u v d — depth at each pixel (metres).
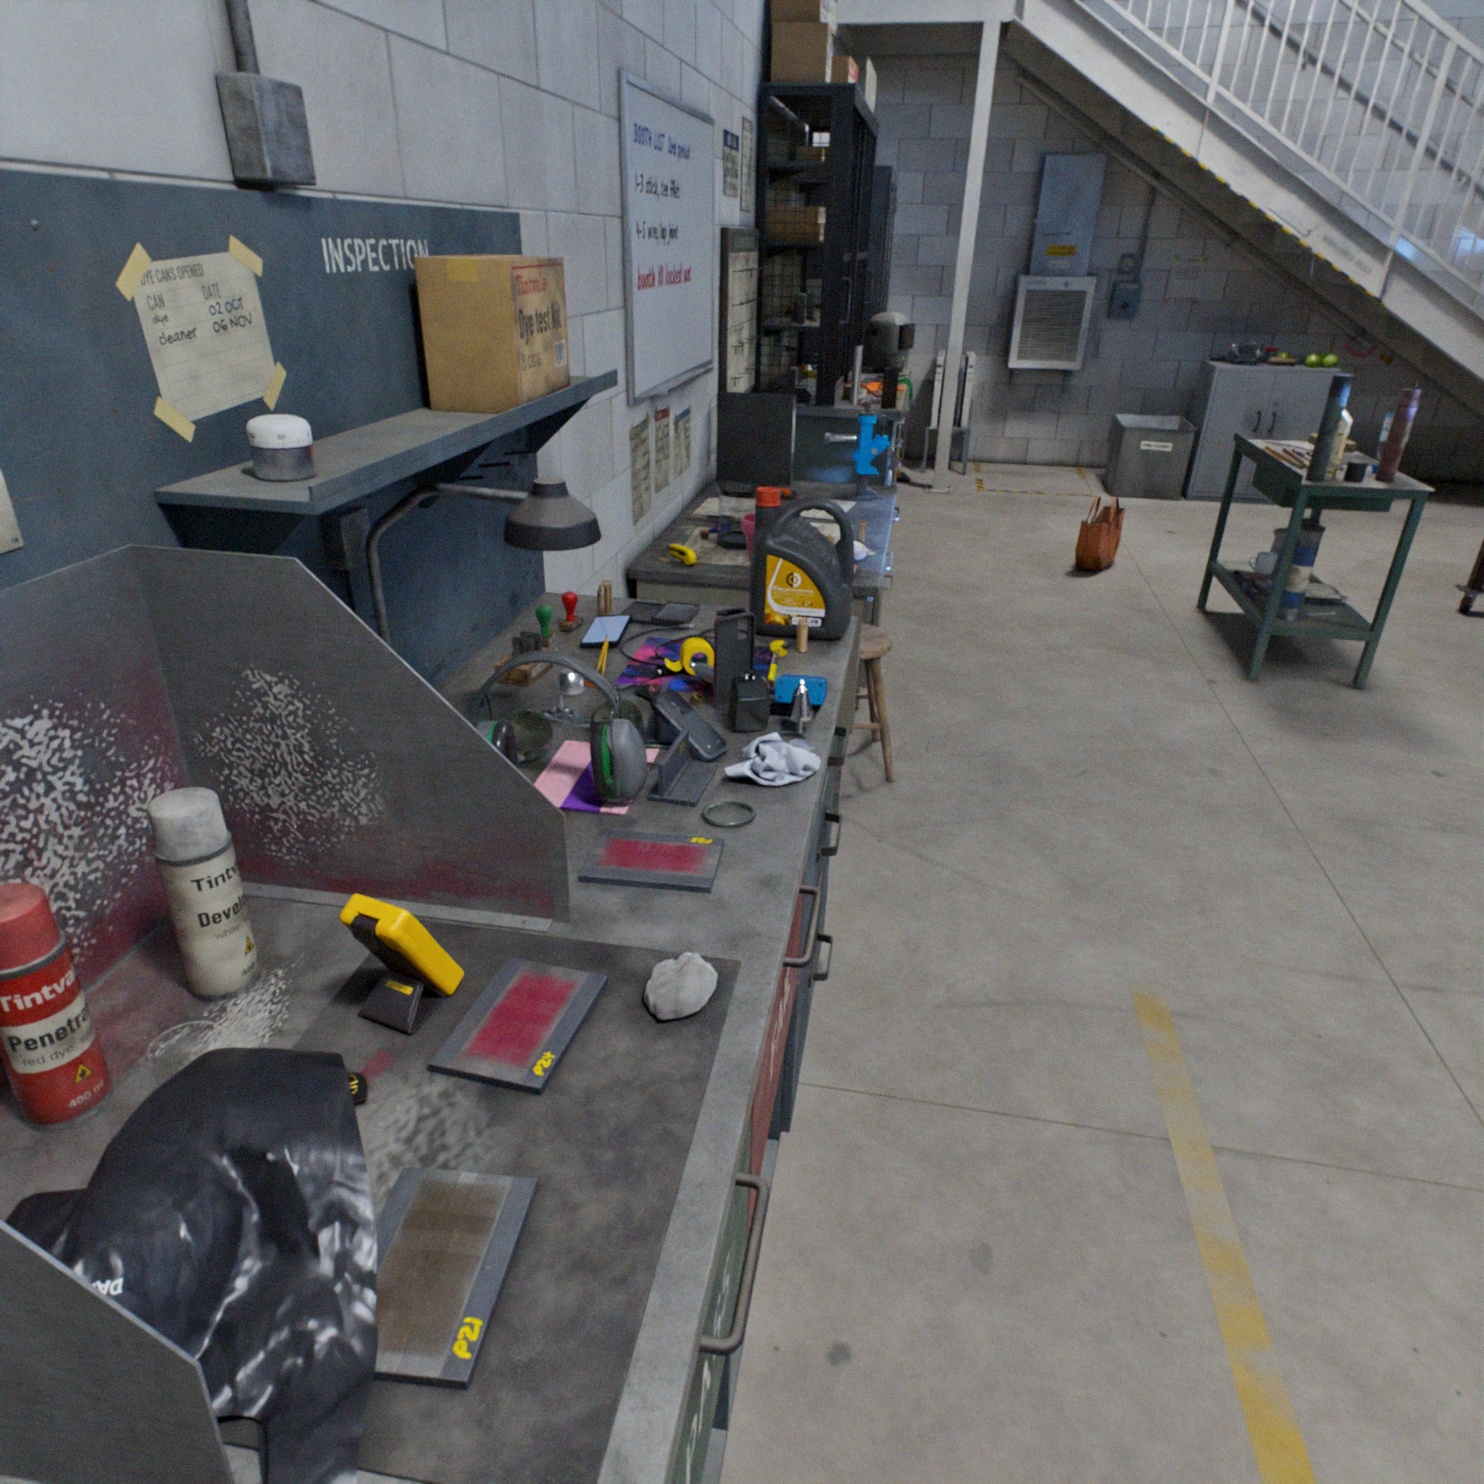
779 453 3.842
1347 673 4.342
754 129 4.188
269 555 1.105
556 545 1.290
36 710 0.944
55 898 0.987
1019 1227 1.865
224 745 1.125
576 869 1.249
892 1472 1.498
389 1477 0.644
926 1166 1.979
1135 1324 1.709
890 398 4.620
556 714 1.635
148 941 1.109
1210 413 6.972
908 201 7.678
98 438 0.988
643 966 1.080
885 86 7.402
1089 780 3.423
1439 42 6.811
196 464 1.121
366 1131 0.877
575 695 1.722
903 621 4.824
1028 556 5.878
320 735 1.097
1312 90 6.074
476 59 1.737
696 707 1.690
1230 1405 1.600
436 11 1.594
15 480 0.905
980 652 4.478
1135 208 7.458
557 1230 0.794
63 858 0.991
